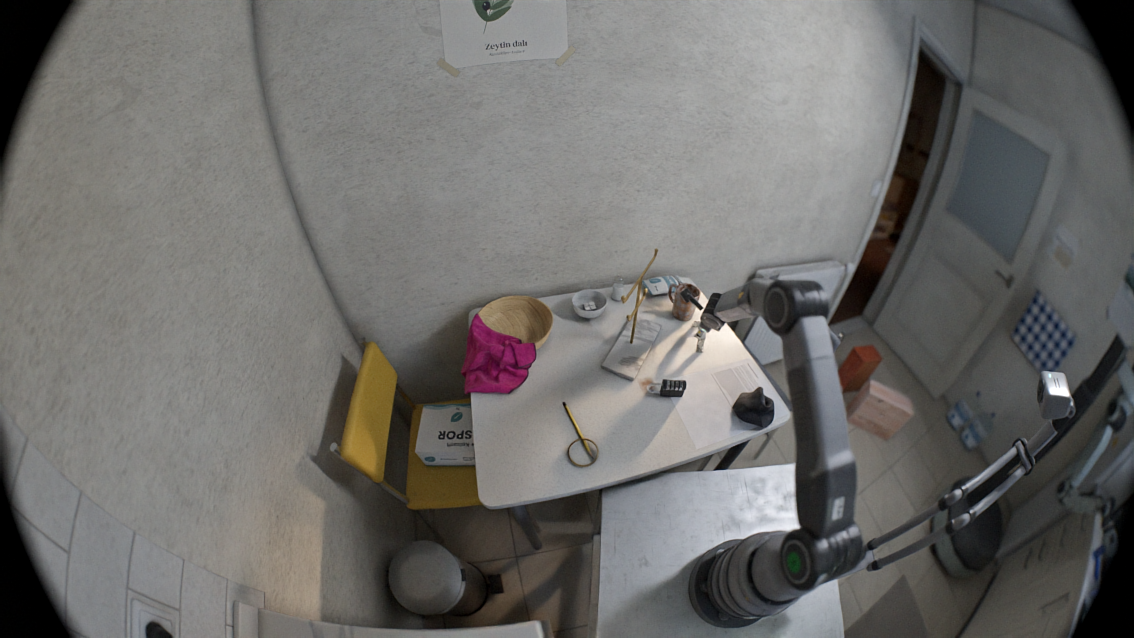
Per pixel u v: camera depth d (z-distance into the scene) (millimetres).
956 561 589
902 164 3050
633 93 774
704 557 563
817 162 1018
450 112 708
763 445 1296
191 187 319
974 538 559
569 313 1067
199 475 284
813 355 374
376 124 668
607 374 884
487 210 909
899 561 827
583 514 1269
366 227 835
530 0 562
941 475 1069
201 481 284
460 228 923
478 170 827
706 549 610
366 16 480
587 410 801
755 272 1330
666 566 591
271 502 450
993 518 561
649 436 743
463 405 1001
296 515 515
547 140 818
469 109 716
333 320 922
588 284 1167
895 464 1222
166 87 182
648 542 637
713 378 862
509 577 1061
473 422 773
